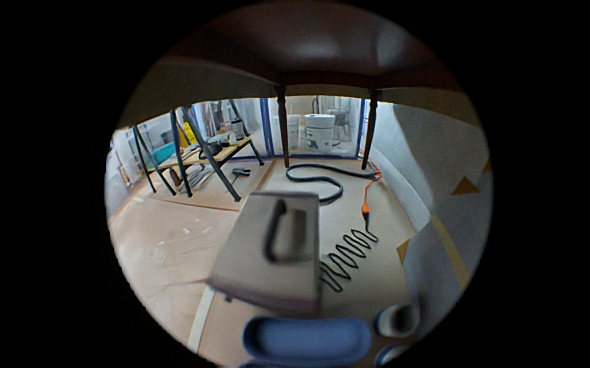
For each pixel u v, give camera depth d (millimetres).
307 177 900
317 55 362
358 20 104
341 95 797
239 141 871
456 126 232
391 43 155
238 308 307
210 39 113
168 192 890
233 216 664
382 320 205
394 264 400
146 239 461
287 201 400
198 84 241
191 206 732
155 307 188
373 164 1070
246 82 501
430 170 432
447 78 123
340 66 488
